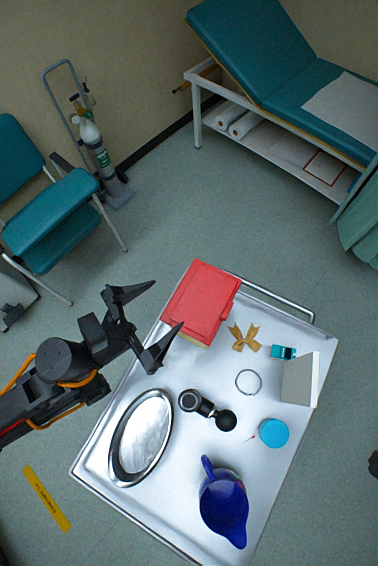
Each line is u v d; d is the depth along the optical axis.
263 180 2.011
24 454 1.380
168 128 2.160
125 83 1.586
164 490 0.572
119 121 1.753
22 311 1.552
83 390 0.542
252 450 0.596
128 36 1.393
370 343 1.522
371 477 1.259
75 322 1.667
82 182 1.163
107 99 1.570
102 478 0.585
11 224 1.103
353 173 1.703
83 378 0.424
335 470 1.284
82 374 0.406
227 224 1.877
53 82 1.266
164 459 0.598
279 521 1.213
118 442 0.606
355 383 1.444
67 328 1.655
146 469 0.576
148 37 1.484
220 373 0.669
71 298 1.730
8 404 0.412
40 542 1.223
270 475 0.573
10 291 1.488
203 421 0.628
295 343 0.686
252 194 1.965
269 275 1.722
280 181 2.001
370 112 1.320
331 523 1.197
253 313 0.722
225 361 0.680
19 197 1.537
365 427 1.352
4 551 1.217
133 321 1.654
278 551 1.167
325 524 1.197
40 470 1.347
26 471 1.346
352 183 1.571
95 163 1.658
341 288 1.663
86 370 0.414
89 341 0.357
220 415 0.572
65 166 1.274
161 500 0.564
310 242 1.796
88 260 1.828
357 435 1.340
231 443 0.605
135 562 1.177
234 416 0.572
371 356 1.494
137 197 2.006
